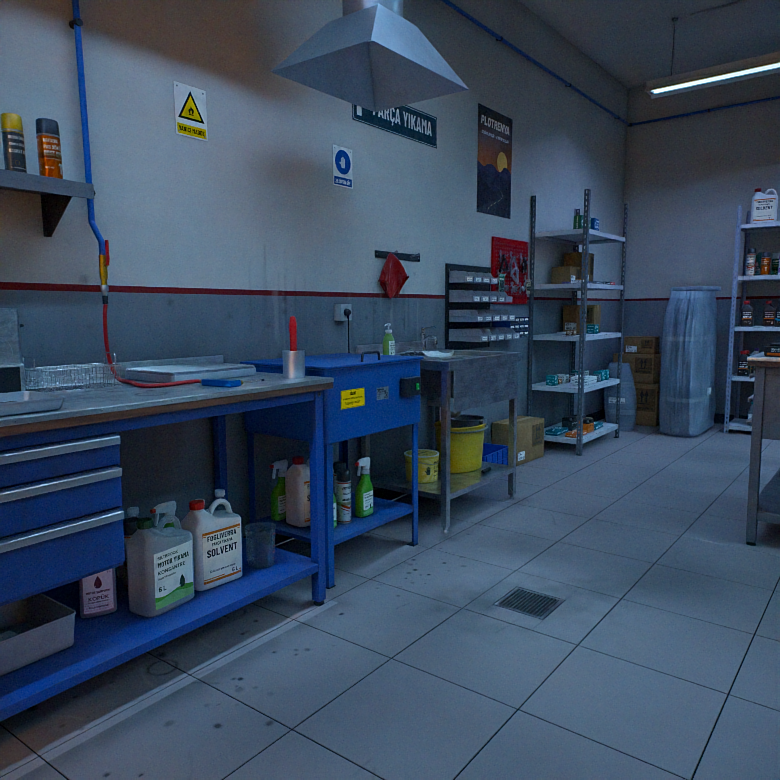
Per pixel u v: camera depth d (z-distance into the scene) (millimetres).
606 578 2792
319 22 3202
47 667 1819
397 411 2968
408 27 2695
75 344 2351
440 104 4064
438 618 2434
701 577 2807
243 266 2924
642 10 4953
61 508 1714
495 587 2701
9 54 2133
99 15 2353
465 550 3113
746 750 1731
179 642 2280
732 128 6185
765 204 5699
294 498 2874
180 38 2610
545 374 5582
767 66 4751
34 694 1698
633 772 1645
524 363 5247
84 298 2366
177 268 2659
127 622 2066
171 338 2657
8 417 1590
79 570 1765
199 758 1699
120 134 2436
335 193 3367
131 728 1824
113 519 1802
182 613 2120
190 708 1907
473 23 4299
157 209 2572
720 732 1800
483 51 4422
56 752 1736
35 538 1642
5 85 2128
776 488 3550
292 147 3112
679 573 2847
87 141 2301
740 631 2349
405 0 3721
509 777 1624
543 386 5230
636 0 4793
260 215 2983
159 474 2656
